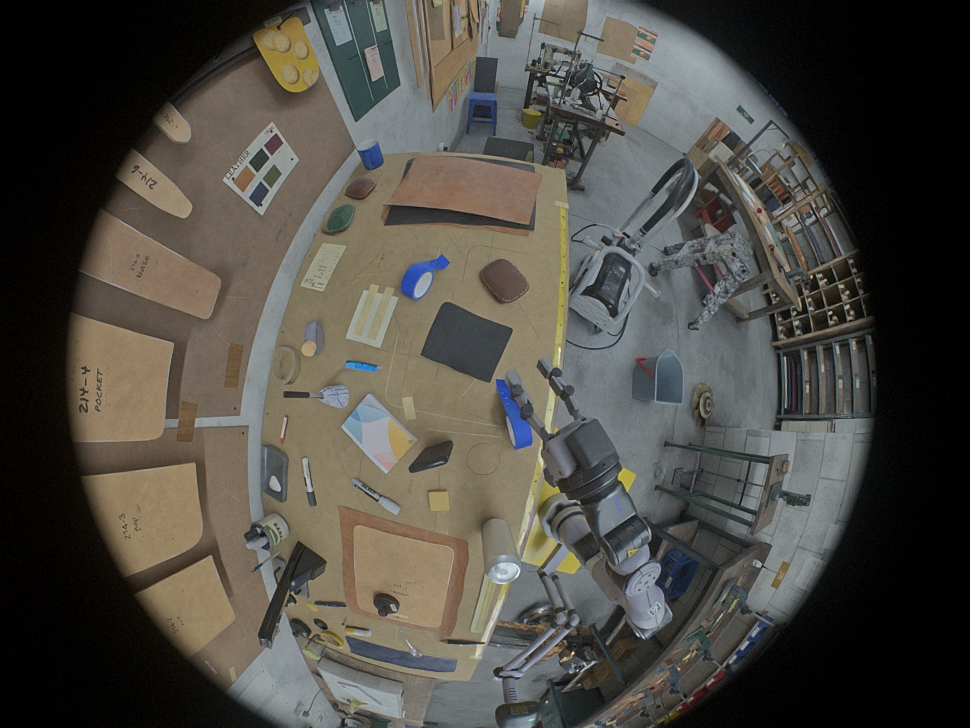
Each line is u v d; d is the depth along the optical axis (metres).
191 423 0.245
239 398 0.395
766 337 1.460
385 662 0.355
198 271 0.200
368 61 0.269
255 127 0.171
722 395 1.365
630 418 1.345
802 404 0.974
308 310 0.507
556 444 0.194
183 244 0.163
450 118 1.240
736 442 0.963
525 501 0.458
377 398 0.483
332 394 0.427
